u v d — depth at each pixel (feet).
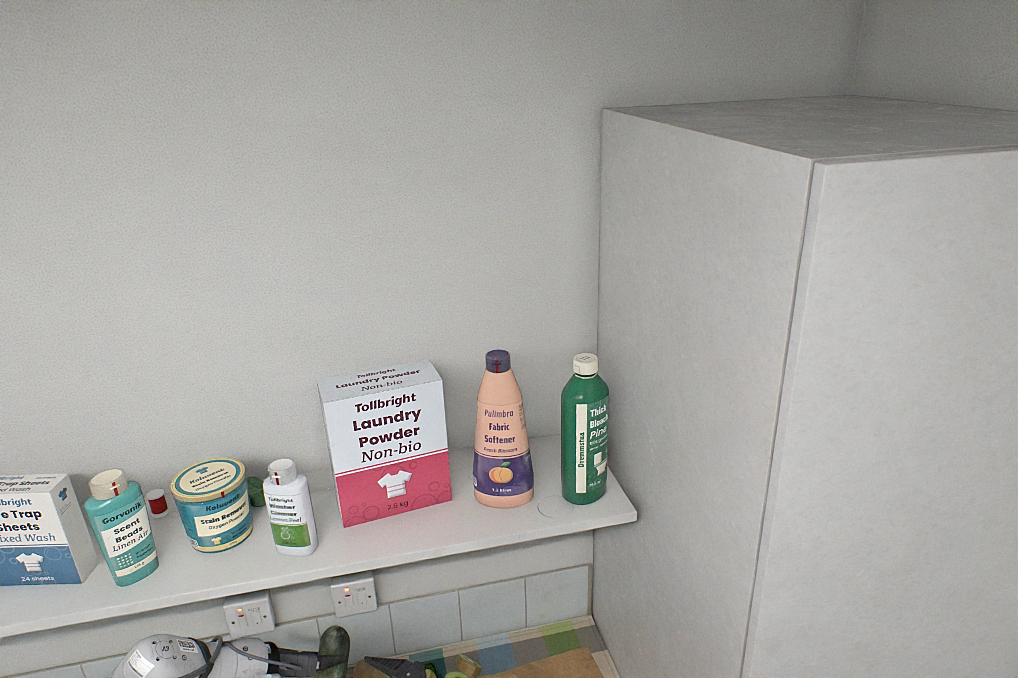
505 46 3.594
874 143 2.375
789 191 2.254
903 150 2.222
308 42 3.376
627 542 4.287
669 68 3.839
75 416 3.818
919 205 2.209
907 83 3.728
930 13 3.530
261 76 3.386
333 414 3.495
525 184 3.903
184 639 3.197
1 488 3.246
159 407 3.909
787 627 2.870
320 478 4.209
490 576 4.956
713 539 3.107
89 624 4.345
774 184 2.330
